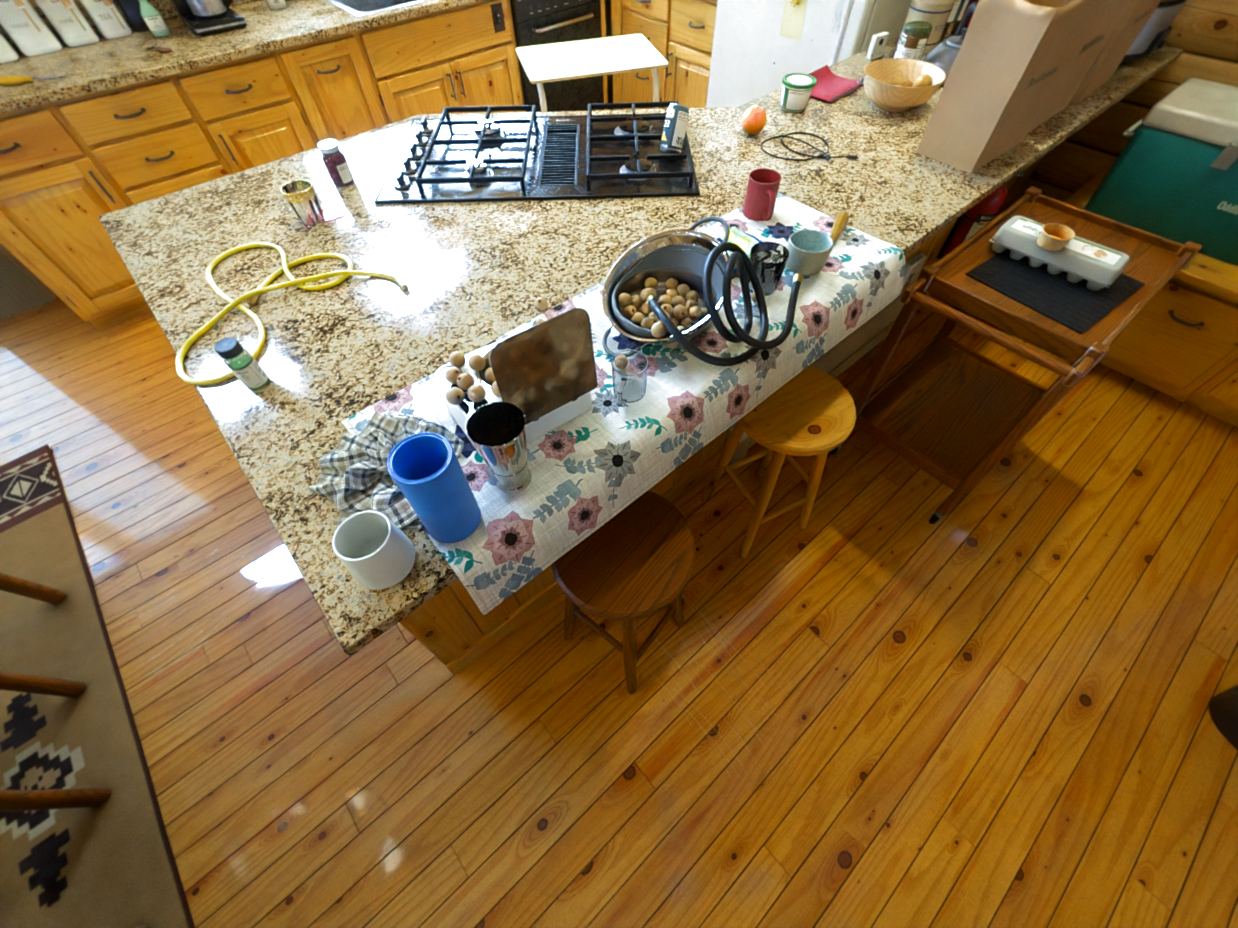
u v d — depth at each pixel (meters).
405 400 1.026
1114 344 2.177
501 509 0.875
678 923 1.261
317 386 1.053
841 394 1.442
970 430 1.820
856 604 1.710
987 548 1.820
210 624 1.705
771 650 1.628
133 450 2.129
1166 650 1.615
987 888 1.293
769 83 2.479
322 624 1.698
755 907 1.276
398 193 1.480
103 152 2.148
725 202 1.443
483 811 1.396
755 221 1.382
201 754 1.488
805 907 1.275
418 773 1.450
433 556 0.830
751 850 1.340
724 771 1.441
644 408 1.002
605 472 0.930
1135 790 1.407
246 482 2.030
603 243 1.336
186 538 1.891
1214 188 1.838
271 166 1.598
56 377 2.381
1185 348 2.020
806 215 1.395
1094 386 2.255
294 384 1.057
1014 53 1.312
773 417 1.398
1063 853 1.331
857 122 1.717
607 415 0.995
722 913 1.270
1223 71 1.990
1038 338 1.282
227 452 2.117
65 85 1.976
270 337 1.141
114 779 1.451
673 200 1.453
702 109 1.797
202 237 1.374
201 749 1.495
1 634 1.691
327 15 2.445
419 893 1.301
